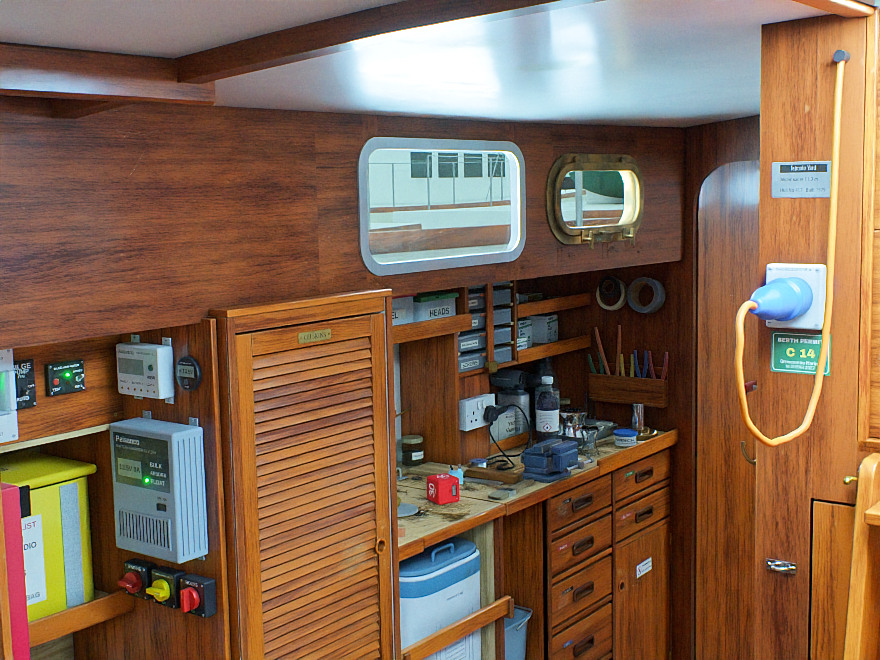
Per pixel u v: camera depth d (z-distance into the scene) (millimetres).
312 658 2406
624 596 3545
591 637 3379
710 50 2070
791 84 1786
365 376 2488
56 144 1902
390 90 2227
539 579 3189
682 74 2391
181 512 2164
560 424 3632
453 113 2663
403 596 2748
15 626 1703
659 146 3501
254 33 1577
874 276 1755
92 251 1970
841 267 1771
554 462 3138
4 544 1642
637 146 3408
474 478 3194
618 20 1688
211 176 2171
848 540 1812
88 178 1955
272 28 1553
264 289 2297
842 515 1813
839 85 1718
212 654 2255
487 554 2998
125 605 2366
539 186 3059
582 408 3669
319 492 2399
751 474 3880
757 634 1919
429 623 2776
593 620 3396
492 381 3806
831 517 1824
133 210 2033
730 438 3814
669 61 2181
